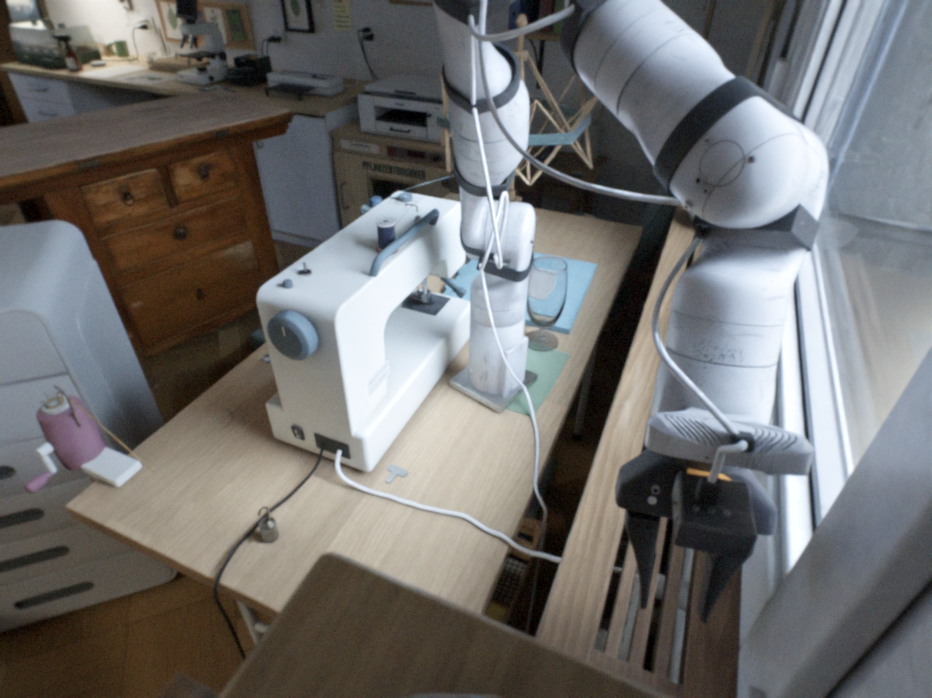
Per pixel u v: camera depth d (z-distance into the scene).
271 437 0.905
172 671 1.306
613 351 2.324
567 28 0.398
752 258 0.366
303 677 0.155
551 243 1.481
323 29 2.897
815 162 0.328
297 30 2.926
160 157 1.794
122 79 2.896
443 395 0.992
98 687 1.276
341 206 2.743
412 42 2.747
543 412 0.960
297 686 0.153
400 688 0.153
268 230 2.205
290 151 2.687
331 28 2.876
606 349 2.335
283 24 2.972
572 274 1.320
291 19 2.915
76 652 1.337
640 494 0.397
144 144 1.717
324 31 2.900
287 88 2.639
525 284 0.864
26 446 1.112
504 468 0.859
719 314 0.345
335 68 2.988
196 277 2.052
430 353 0.952
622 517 0.601
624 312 1.890
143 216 1.826
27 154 1.621
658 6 0.371
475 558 0.735
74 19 3.532
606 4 0.377
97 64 3.135
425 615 0.169
